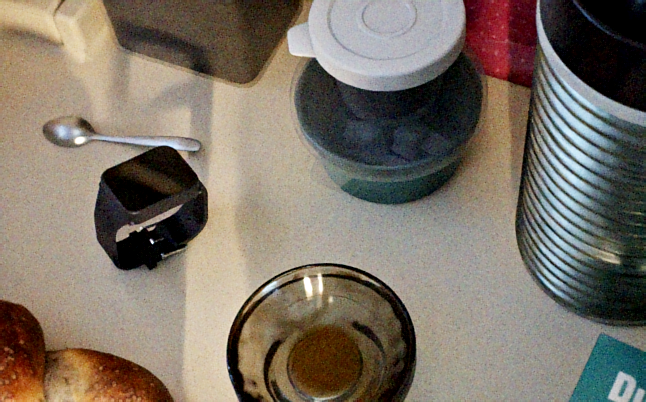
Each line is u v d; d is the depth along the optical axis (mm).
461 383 566
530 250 579
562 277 558
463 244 614
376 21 557
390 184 606
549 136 490
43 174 671
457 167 640
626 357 485
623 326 575
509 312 586
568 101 453
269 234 630
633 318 563
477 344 577
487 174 640
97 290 619
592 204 491
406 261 611
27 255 637
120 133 684
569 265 541
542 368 566
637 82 409
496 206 626
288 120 677
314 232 628
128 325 604
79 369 540
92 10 712
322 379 549
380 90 545
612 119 434
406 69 535
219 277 616
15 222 652
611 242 504
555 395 557
